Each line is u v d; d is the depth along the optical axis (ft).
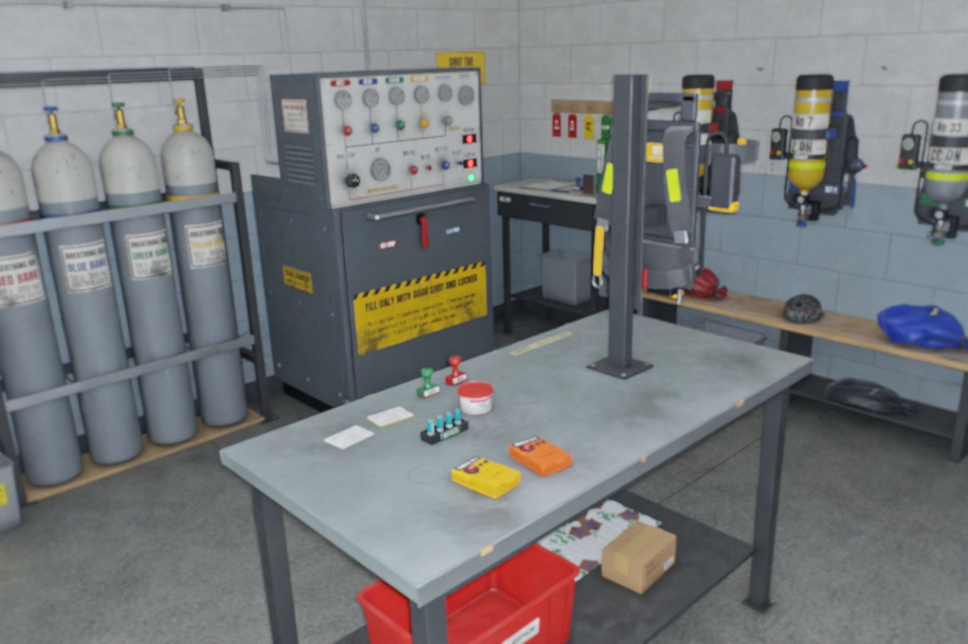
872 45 11.916
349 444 6.307
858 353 13.190
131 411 11.936
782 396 7.797
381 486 5.694
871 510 10.347
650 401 6.942
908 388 12.736
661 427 6.459
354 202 12.079
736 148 7.348
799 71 12.791
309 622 8.589
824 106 11.707
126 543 10.103
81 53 11.253
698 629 8.319
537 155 17.286
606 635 7.225
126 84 11.746
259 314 14.054
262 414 13.430
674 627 8.357
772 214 13.701
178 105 11.797
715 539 8.589
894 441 12.120
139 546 10.032
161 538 10.188
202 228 12.028
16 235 10.335
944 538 9.721
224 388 12.850
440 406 6.964
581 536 8.705
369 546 4.999
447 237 13.269
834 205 12.363
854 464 11.491
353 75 11.588
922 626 8.269
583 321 9.050
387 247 12.452
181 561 9.705
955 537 9.734
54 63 11.048
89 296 11.115
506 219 16.484
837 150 12.147
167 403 12.253
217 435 12.877
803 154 11.959
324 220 11.905
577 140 16.390
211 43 12.473
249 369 14.147
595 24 15.396
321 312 12.616
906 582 8.949
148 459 12.159
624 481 5.884
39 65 10.931
